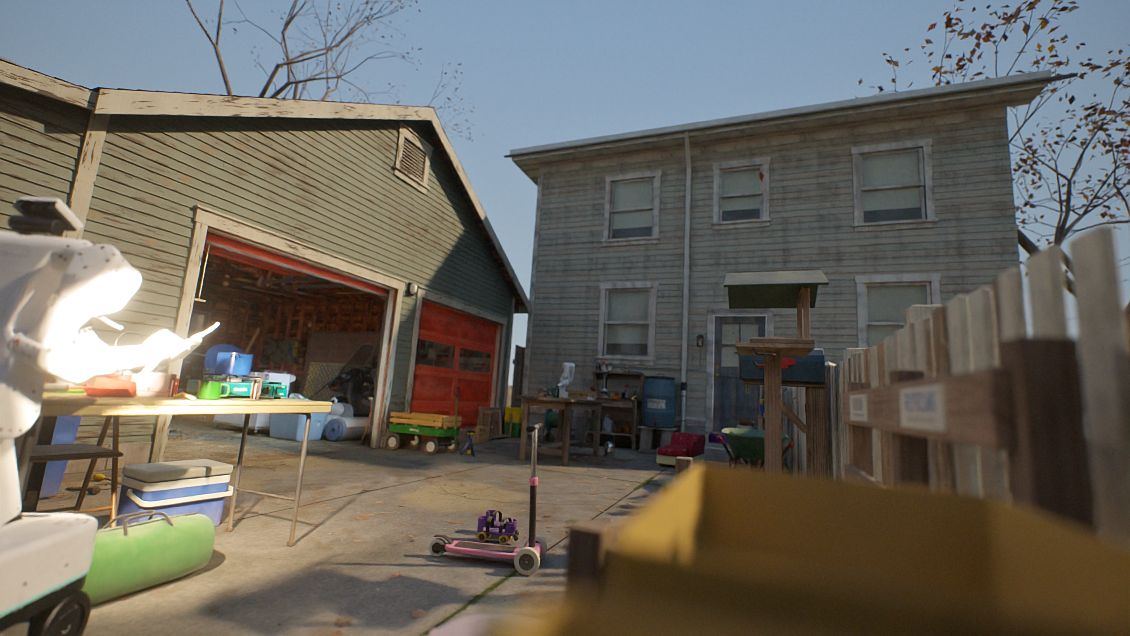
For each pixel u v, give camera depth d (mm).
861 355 2151
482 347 8855
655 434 8332
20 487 1523
